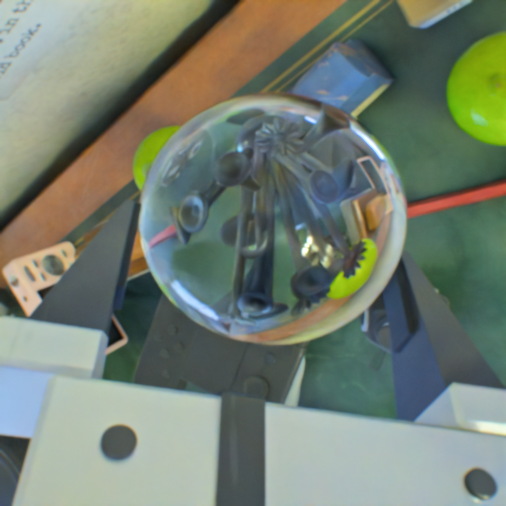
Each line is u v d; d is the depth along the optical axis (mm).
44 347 121
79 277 143
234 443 106
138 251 407
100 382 109
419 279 176
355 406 411
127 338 500
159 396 110
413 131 340
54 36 334
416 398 157
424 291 172
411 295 171
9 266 457
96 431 103
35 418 134
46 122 442
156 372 429
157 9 374
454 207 340
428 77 328
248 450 106
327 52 303
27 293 455
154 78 476
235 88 389
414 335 165
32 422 135
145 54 426
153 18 382
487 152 324
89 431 102
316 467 108
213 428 108
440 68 323
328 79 303
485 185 325
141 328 493
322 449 110
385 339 322
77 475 97
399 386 168
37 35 324
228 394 113
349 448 112
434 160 339
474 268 344
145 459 101
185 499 98
